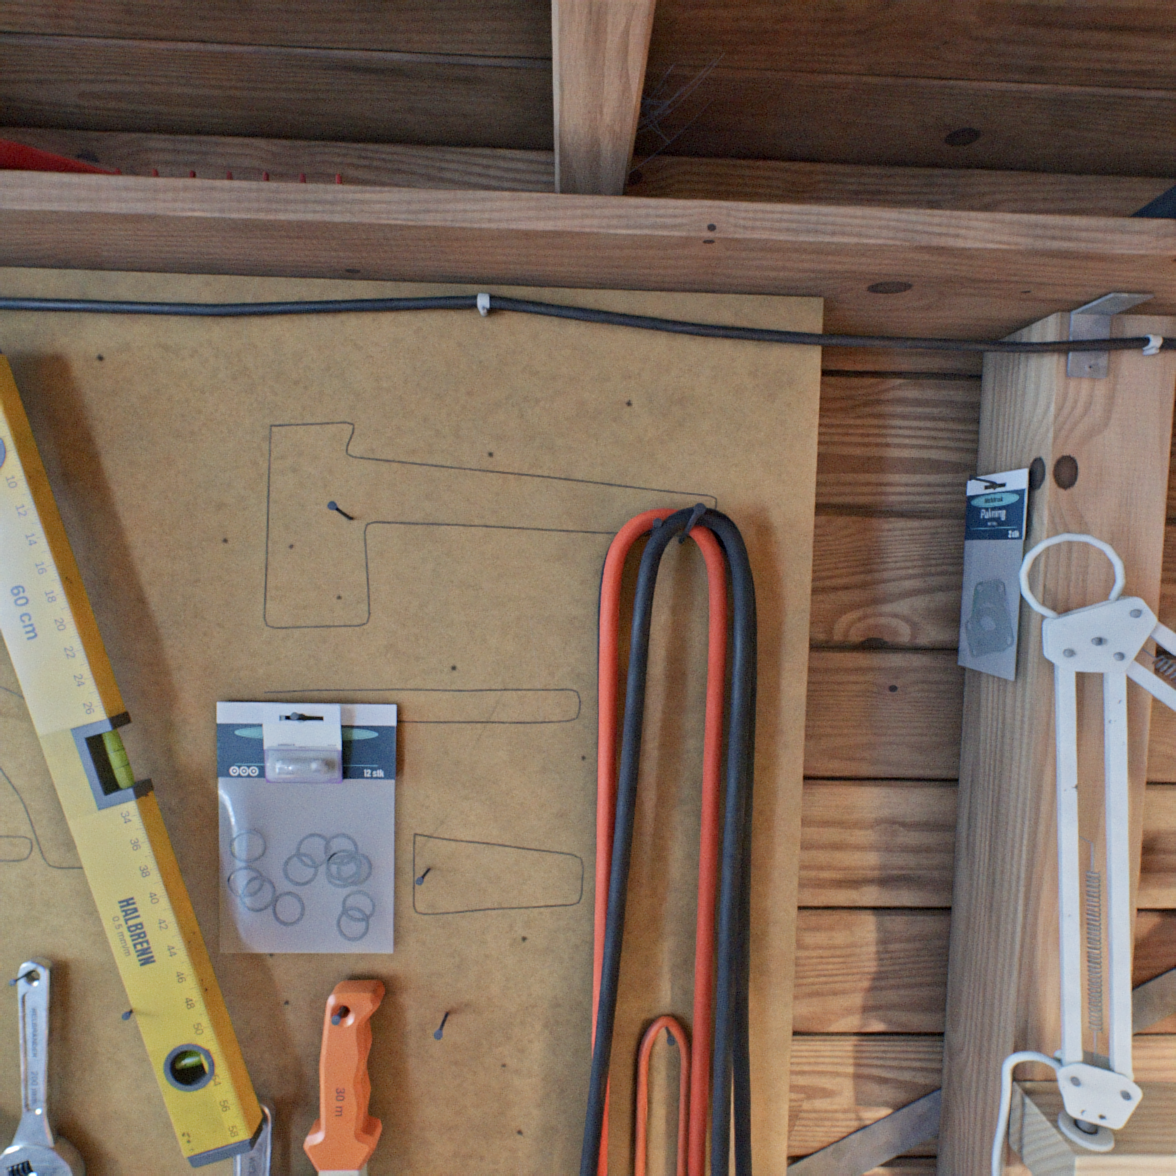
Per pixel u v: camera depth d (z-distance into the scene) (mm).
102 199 412
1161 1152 507
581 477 521
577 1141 553
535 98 557
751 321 518
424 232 430
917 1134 678
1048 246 433
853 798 657
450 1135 549
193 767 524
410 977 540
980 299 519
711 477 524
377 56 519
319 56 518
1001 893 591
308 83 546
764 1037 553
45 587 476
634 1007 548
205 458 511
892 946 668
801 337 512
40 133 598
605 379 517
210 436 510
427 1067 545
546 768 534
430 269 488
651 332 516
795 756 540
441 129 596
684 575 528
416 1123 547
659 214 424
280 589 519
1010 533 576
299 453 513
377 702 526
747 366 520
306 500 515
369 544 519
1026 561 521
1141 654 557
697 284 503
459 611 524
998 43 494
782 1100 556
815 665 649
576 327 514
